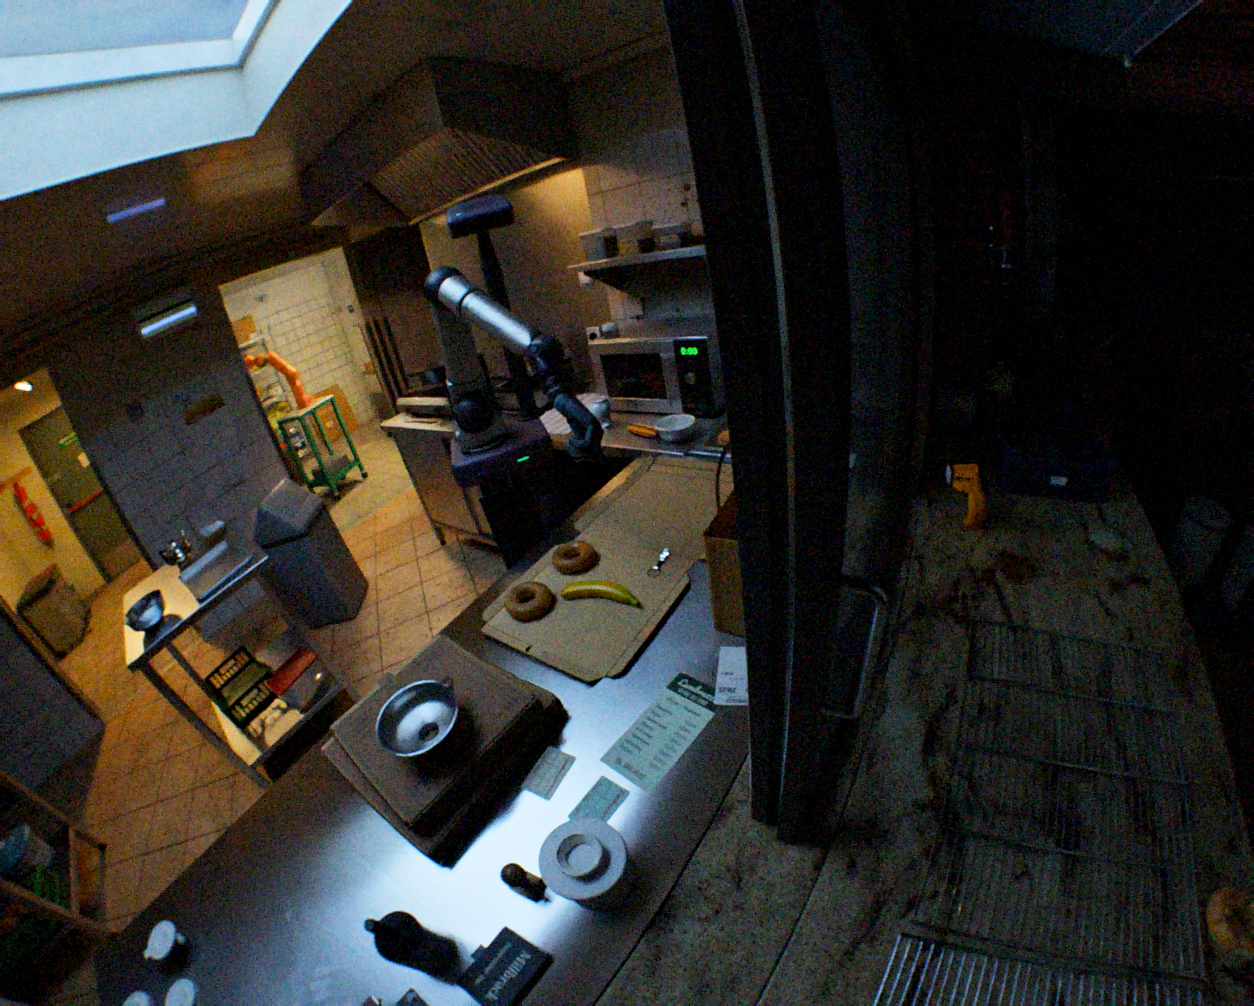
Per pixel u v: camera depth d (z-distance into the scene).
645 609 0.943
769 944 0.401
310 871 0.505
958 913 0.365
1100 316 2.210
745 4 0.129
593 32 1.227
